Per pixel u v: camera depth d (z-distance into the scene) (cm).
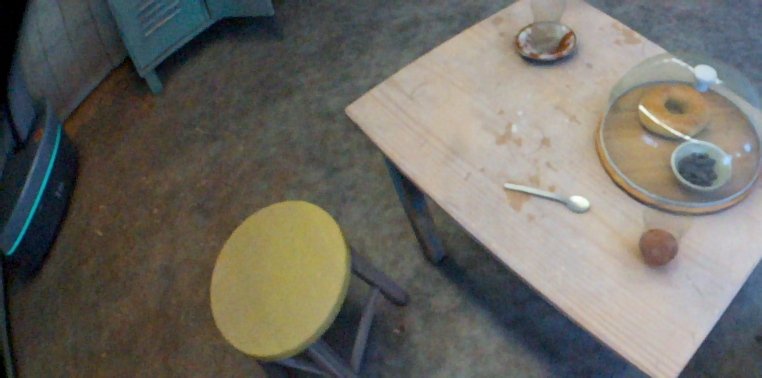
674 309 59.8
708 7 172.4
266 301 53.2
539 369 92.7
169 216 70.6
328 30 114.7
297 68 104.7
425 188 56.6
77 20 44.0
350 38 116.1
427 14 130.3
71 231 49.1
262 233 57.3
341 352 78.5
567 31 76.6
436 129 61.2
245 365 67.4
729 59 159.7
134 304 57.2
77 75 53.8
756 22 176.2
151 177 71.0
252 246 55.6
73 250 48.3
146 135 73.9
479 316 93.6
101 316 49.7
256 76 98.1
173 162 76.1
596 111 71.7
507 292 98.4
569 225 60.9
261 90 97.0
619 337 55.8
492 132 64.0
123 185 65.0
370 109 58.9
